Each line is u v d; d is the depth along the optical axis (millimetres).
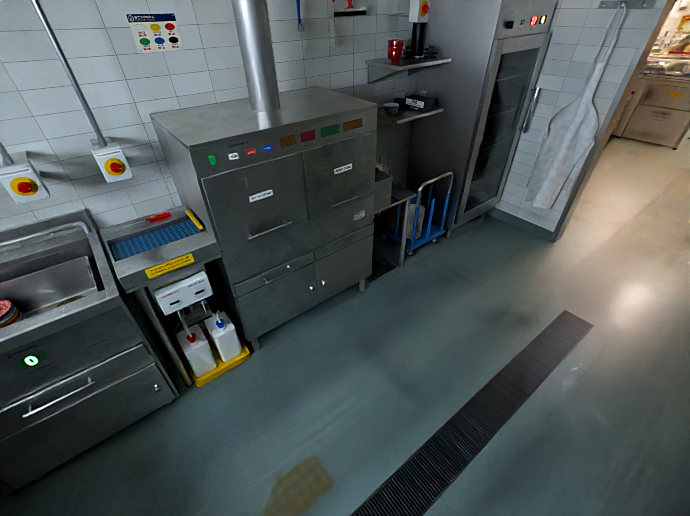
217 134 1420
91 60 1524
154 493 1578
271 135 1508
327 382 2007
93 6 1451
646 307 2457
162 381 1749
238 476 1625
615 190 3885
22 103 1459
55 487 1609
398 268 2824
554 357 2132
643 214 3464
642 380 2003
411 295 2578
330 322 2374
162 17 1599
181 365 1884
